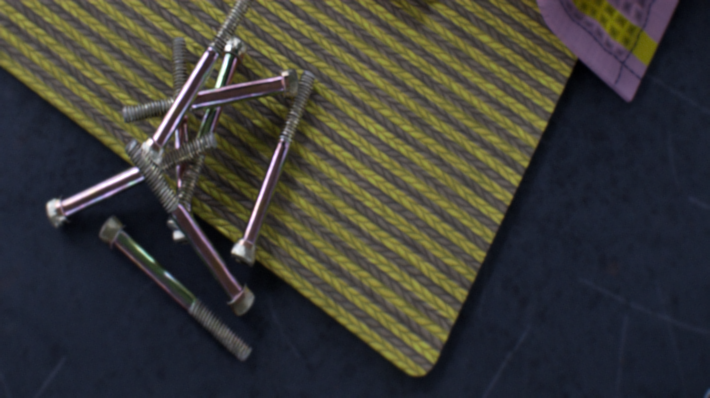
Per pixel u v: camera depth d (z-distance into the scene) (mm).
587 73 432
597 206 416
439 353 393
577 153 422
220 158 412
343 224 406
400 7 433
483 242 406
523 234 412
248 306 391
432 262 403
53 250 403
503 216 409
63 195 410
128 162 414
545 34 432
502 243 410
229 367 393
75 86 418
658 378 397
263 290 402
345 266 401
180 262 404
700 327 404
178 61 415
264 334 397
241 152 413
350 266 401
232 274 393
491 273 407
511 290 405
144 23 427
